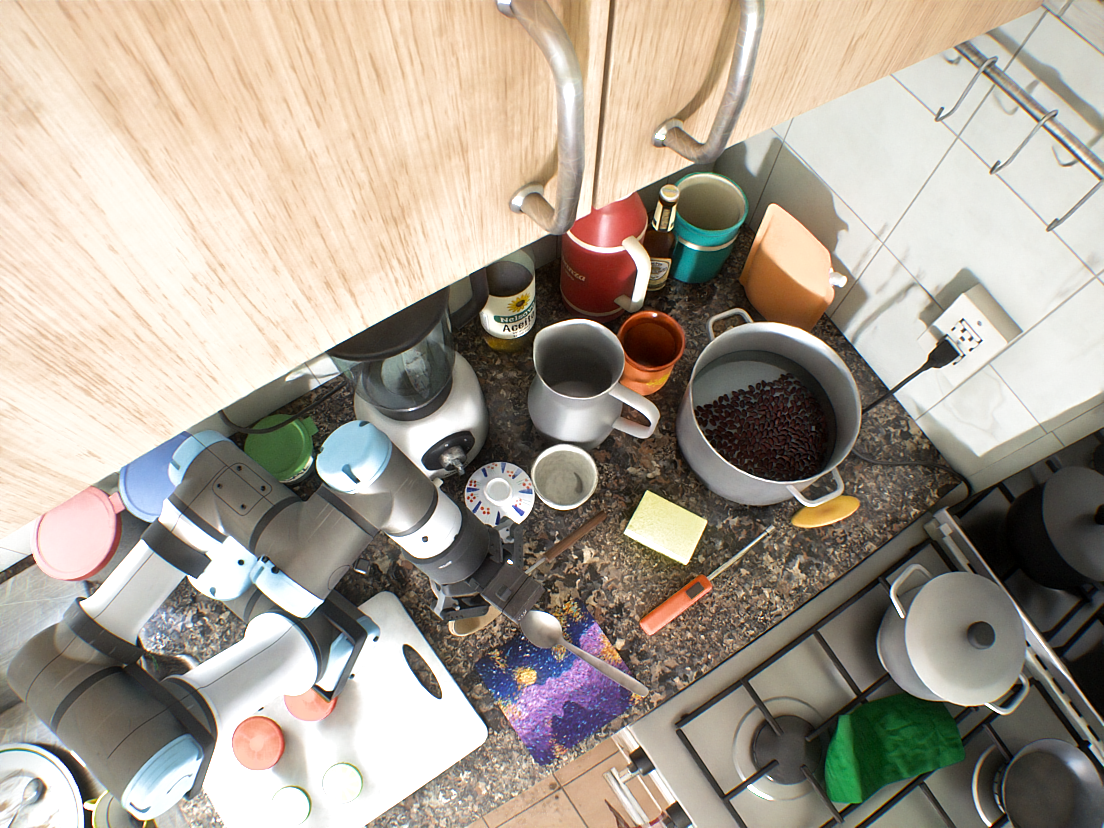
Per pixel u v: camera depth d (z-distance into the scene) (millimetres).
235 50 209
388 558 917
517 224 389
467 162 322
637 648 878
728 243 974
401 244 347
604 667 867
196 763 509
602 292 951
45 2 164
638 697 855
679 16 310
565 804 1613
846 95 775
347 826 788
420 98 272
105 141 208
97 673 510
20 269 226
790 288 948
